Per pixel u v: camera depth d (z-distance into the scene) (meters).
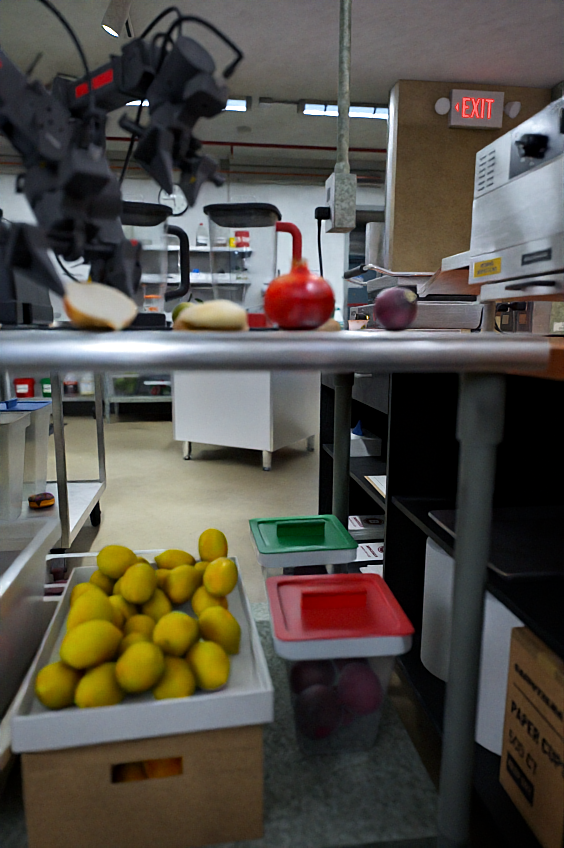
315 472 3.612
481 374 0.639
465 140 3.204
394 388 1.383
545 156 0.925
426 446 1.419
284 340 0.584
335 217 1.234
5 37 2.674
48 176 0.679
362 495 2.327
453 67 2.962
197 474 3.552
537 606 0.857
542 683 0.859
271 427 3.530
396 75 3.058
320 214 1.250
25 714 0.705
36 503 2.254
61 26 2.574
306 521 1.247
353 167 5.946
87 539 2.450
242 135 5.178
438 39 2.677
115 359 0.563
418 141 3.172
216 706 0.698
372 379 1.540
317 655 0.825
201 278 5.744
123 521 2.681
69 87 0.953
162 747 0.709
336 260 6.087
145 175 5.646
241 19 2.511
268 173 5.814
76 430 5.067
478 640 0.702
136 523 2.654
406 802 0.814
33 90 0.657
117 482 3.360
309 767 0.878
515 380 1.420
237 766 0.732
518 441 1.450
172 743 0.711
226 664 0.764
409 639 0.845
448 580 1.241
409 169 3.191
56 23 2.549
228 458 3.994
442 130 3.178
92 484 2.629
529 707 0.895
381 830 0.768
